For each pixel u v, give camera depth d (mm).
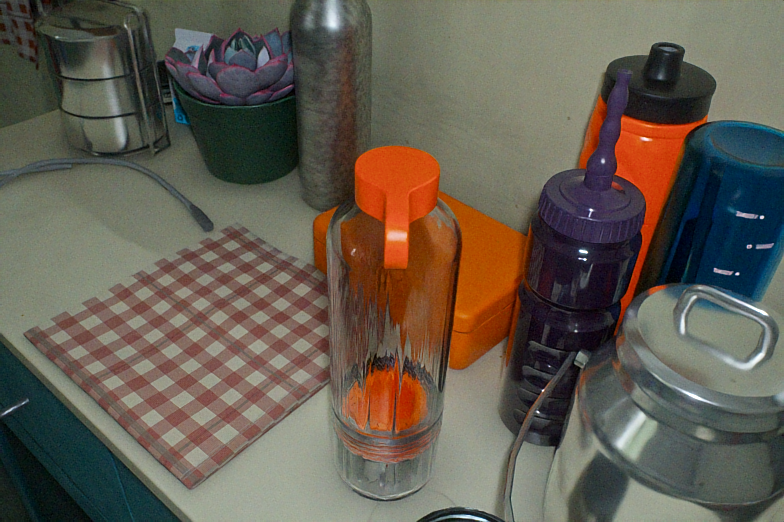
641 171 492
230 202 778
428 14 708
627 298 566
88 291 654
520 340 484
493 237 629
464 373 586
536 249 438
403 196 339
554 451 526
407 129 801
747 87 540
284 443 525
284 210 769
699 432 348
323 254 651
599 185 415
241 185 807
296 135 799
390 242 323
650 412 362
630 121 480
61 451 718
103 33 754
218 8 929
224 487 494
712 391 337
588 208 412
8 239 713
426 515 444
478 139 739
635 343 364
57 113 934
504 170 735
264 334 606
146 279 659
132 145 837
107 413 542
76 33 749
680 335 363
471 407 558
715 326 365
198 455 505
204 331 607
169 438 514
